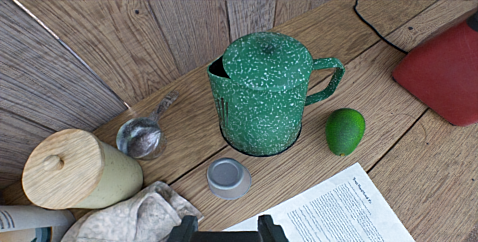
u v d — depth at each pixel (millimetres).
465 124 382
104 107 411
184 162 400
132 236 288
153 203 328
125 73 381
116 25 297
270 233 147
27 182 252
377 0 597
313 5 573
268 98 242
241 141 362
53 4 226
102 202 294
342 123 352
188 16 367
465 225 329
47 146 273
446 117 399
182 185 382
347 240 330
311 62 240
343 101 443
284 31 537
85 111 385
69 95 335
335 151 360
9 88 264
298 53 236
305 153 399
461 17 345
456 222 331
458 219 333
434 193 354
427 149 391
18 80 264
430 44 351
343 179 374
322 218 348
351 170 381
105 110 419
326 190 368
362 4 588
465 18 312
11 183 390
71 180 251
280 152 396
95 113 406
